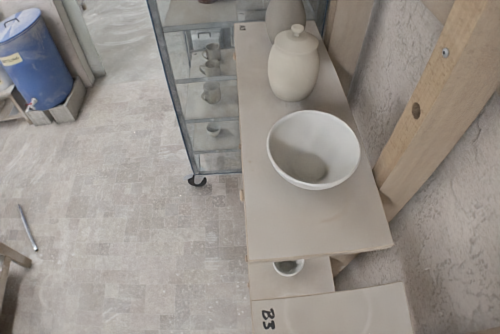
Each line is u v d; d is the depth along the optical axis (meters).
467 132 0.408
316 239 0.463
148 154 2.148
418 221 0.571
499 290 0.330
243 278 1.649
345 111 0.613
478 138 0.383
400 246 0.649
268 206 0.499
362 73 0.813
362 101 0.836
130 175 2.048
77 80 2.393
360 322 0.387
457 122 0.365
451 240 0.457
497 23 0.231
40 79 1.958
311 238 0.465
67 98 2.263
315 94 0.644
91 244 1.759
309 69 0.552
